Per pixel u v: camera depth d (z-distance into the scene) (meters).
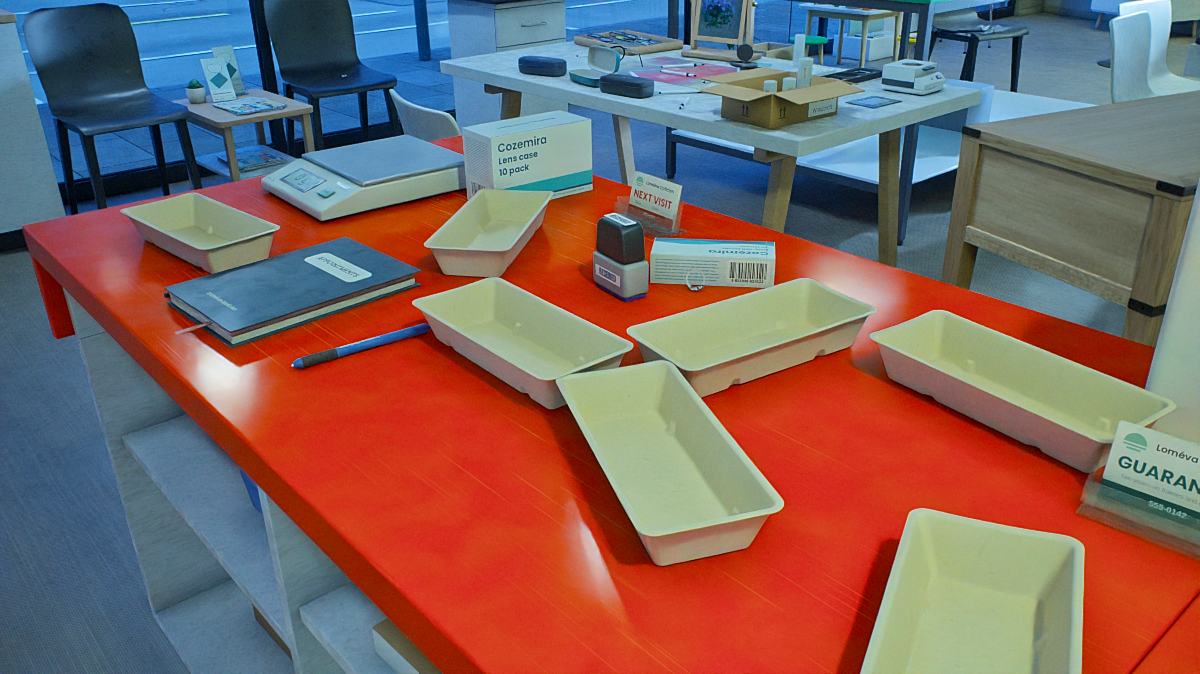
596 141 5.210
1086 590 0.591
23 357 2.939
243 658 1.431
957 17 5.808
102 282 1.073
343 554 0.664
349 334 0.940
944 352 0.868
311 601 0.921
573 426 0.776
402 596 0.601
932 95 2.597
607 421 0.781
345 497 0.692
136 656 1.794
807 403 0.804
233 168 4.018
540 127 1.276
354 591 0.933
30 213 3.753
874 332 0.835
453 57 4.912
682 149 5.030
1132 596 0.585
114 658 1.791
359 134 5.179
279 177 1.359
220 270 1.084
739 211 4.095
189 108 4.157
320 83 4.466
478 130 1.267
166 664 1.775
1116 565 0.611
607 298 1.010
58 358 2.929
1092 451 0.686
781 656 0.545
